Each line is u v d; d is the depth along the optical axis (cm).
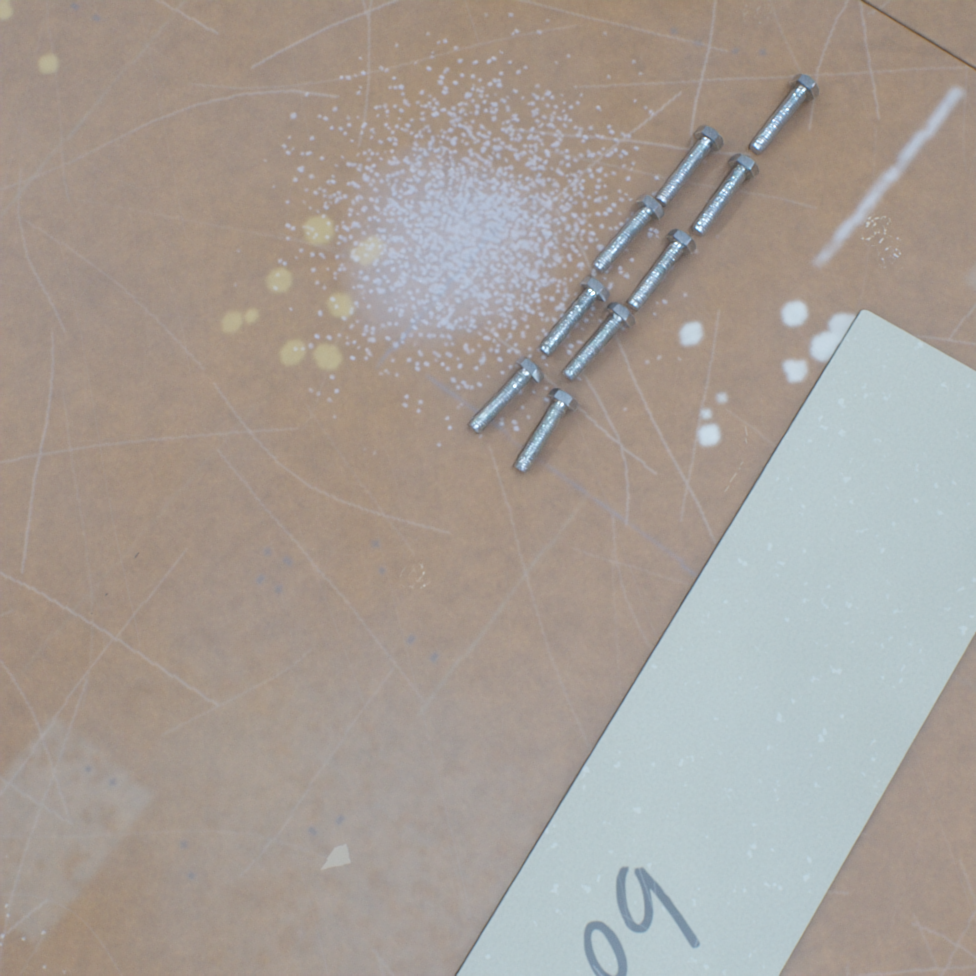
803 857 34.7
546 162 39.2
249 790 36.3
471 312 38.5
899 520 36.3
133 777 36.6
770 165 38.7
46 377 39.0
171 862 36.1
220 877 35.9
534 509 37.2
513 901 35.0
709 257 38.3
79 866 36.2
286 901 35.7
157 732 36.8
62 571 37.8
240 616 37.2
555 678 36.3
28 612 37.7
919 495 36.3
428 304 38.6
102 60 40.8
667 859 35.0
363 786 36.1
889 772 35.0
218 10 40.9
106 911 35.9
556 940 34.8
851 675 35.6
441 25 40.3
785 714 35.5
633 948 34.6
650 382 37.7
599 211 38.8
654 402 37.6
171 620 37.3
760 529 36.5
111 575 37.7
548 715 36.1
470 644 36.6
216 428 38.3
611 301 38.3
